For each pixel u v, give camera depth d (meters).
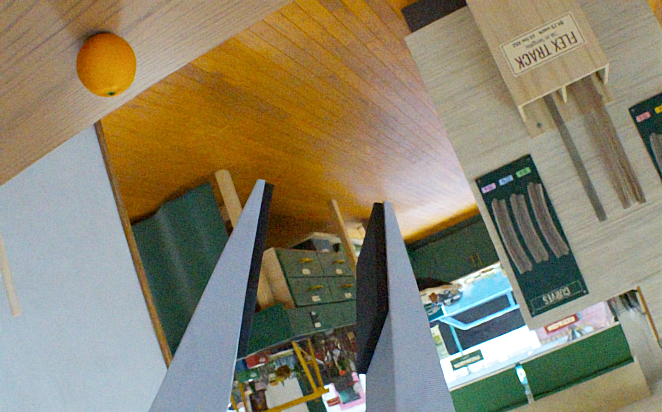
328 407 8.724
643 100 2.026
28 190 0.885
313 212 4.737
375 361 0.125
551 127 2.112
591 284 2.054
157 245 3.313
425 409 0.104
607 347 7.075
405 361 0.111
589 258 2.061
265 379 4.183
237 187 3.572
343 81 2.765
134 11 0.505
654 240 1.992
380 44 2.552
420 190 5.368
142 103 2.280
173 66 0.611
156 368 0.989
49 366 0.792
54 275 0.868
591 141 2.080
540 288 2.100
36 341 0.789
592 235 2.062
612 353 7.052
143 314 1.016
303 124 3.063
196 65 2.179
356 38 2.430
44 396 0.763
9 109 0.560
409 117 3.528
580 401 7.153
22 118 0.585
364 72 2.755
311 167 3.727
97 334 0.900
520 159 2.148
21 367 0.749
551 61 1.914
